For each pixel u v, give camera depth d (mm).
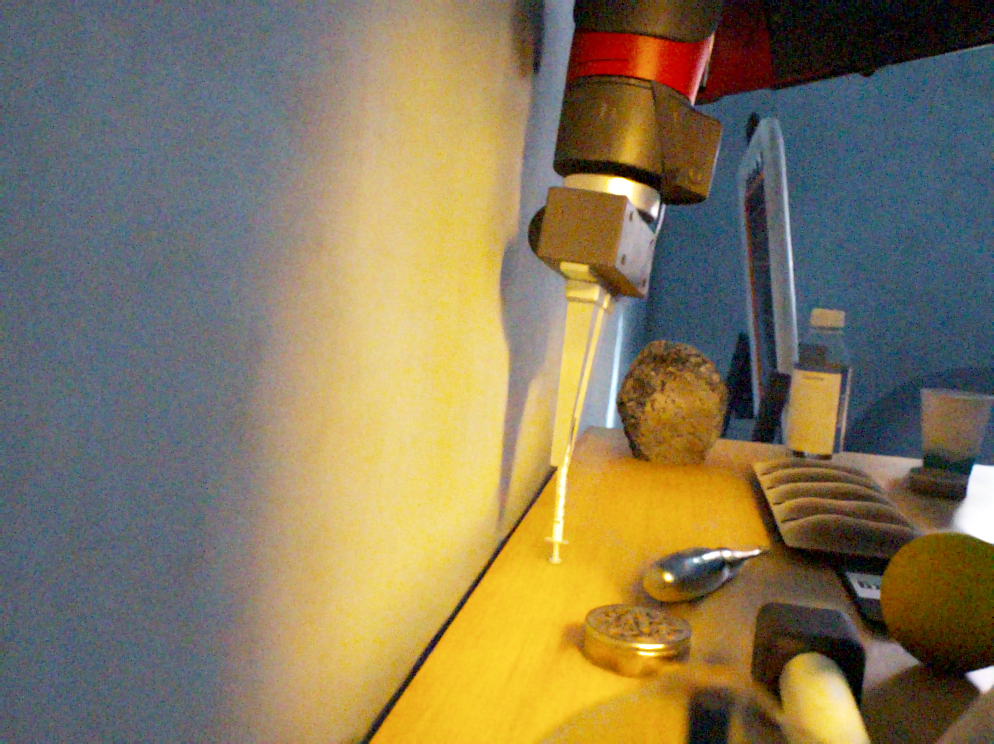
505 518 758
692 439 981
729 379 2123
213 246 259
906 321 2799
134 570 235
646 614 502
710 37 620
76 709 217
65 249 198
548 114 782
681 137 613
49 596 203
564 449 620
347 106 345
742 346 2107
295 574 338
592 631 481
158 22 223
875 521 727
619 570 634
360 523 403
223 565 282
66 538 207
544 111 762
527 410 817
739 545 713
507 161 636
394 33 388
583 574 620
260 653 314
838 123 2780
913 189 2759
